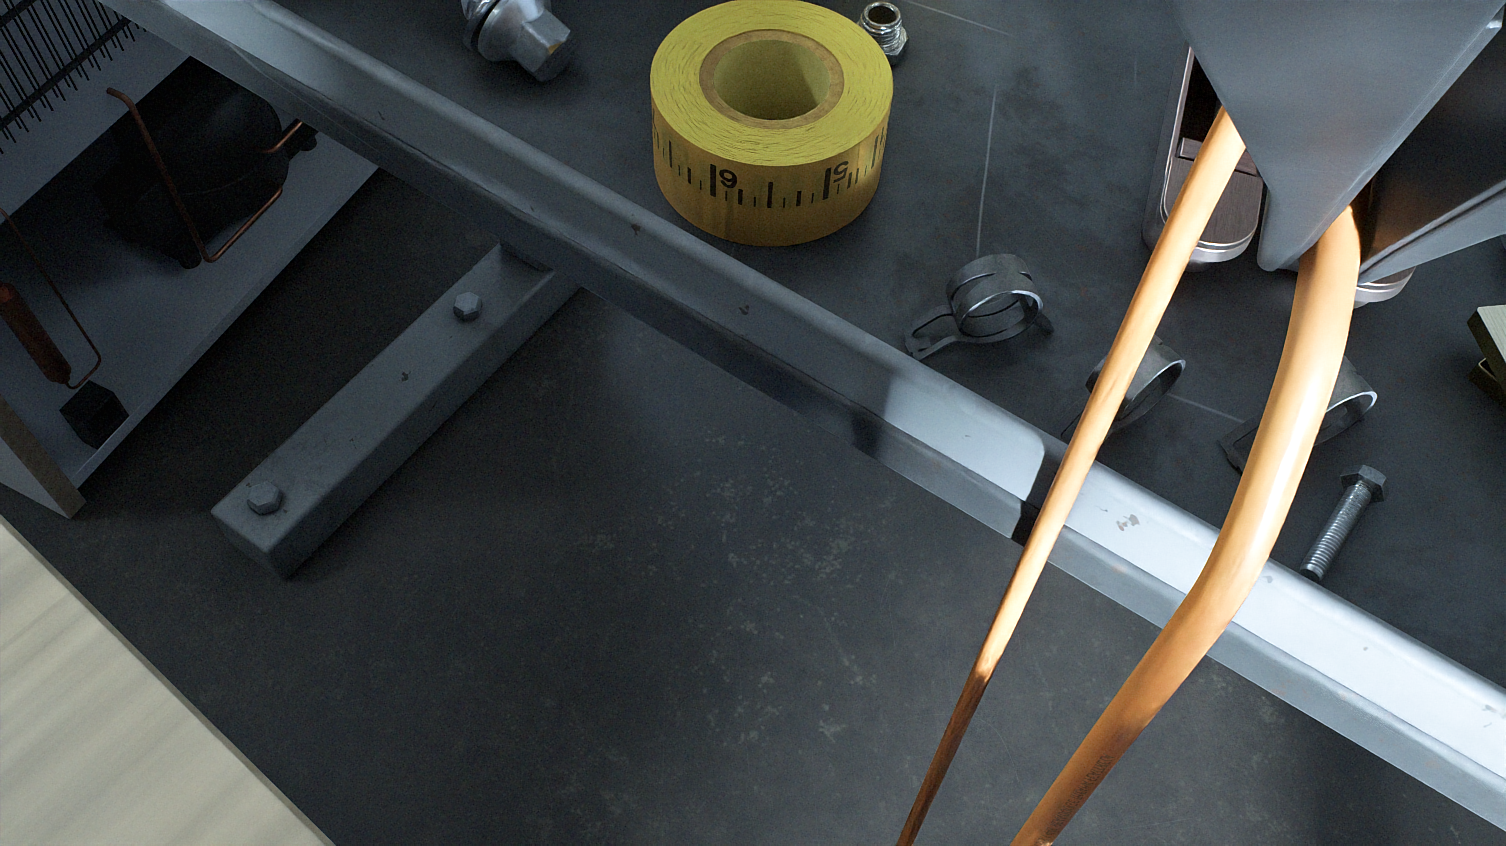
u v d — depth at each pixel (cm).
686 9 40.9
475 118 34.5
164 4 40.3
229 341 109.2
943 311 33.6
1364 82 9.5
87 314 107.6
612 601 97.3
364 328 110.4
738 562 99.5
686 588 98.1
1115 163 37.8
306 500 95.5
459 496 101.8
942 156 37.8
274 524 94.3
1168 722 93.6
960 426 30.6
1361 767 92.3
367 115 37.2
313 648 94.5
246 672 93.3
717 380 108.7
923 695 94.1
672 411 106.9
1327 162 11.3
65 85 87.7
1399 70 9.2
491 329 104.7
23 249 111.1
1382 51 9.0
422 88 35.0
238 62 39.7
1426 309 35.2
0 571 31.8
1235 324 34.7
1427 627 30.0
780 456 104.8
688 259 32.5
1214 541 28.3
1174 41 40.9
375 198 118.5
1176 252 22.1
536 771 90.1
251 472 96.7
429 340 103.8
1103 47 40.6
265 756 90.0
